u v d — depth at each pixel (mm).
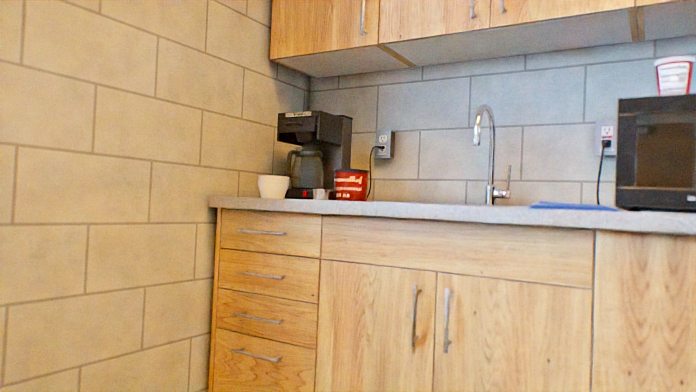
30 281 1344
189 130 1784
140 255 1627
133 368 1617
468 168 1983
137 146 1608
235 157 1981
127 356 1597
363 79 2244
